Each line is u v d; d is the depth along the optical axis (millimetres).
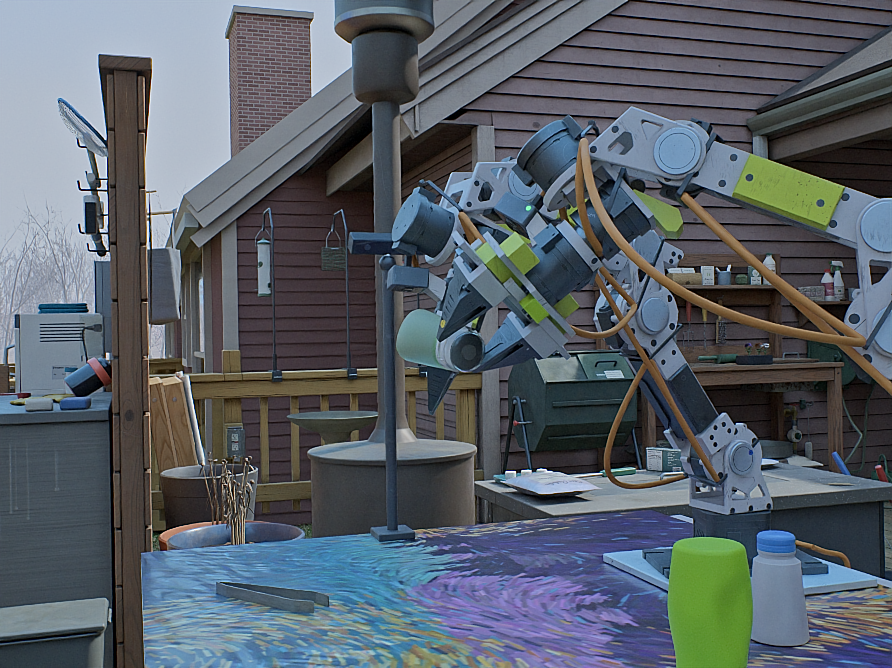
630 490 2754
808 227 854
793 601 978
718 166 839
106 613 2257
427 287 1084
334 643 1012
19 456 2445
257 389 4996
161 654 987
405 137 5433
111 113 2420
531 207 929
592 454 5603
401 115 5234
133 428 2427
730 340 5912
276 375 5004
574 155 897
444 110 5312
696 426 1206
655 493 2689
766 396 5981
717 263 5814
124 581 2416
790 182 812
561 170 895
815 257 6119
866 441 6213
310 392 5082
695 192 890
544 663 938
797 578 983
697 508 1275
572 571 1298
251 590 1207
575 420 4835
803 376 5334
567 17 5554
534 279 891
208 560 1405
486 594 1192
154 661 966
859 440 5771
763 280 5847
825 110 5326
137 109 2442
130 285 2429
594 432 4928
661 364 1189
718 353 5808
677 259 1201
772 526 2654
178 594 1220
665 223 875
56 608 2284
